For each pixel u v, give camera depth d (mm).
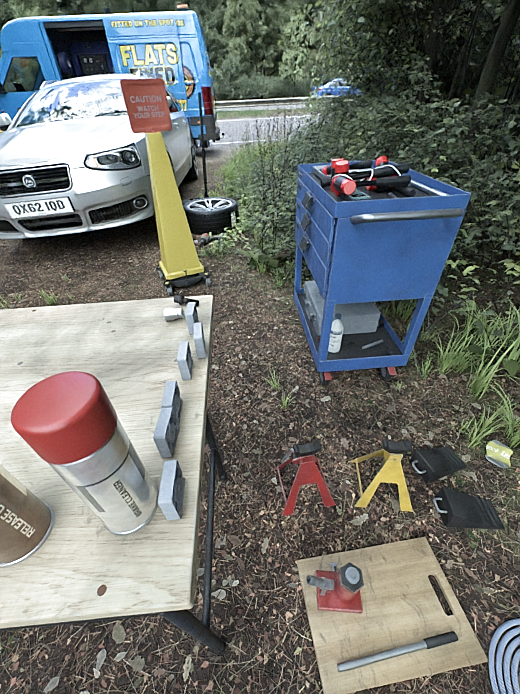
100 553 330
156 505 362
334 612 890
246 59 26547
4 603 300
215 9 28283
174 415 430
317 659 818
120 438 279
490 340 1630
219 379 1665
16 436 451
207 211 3245
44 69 6441
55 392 243
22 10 22743
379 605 899
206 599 756
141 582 308
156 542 336
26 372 558
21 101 6718
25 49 6246
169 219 2168
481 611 892
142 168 2701
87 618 301
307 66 27467
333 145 2659
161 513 359
